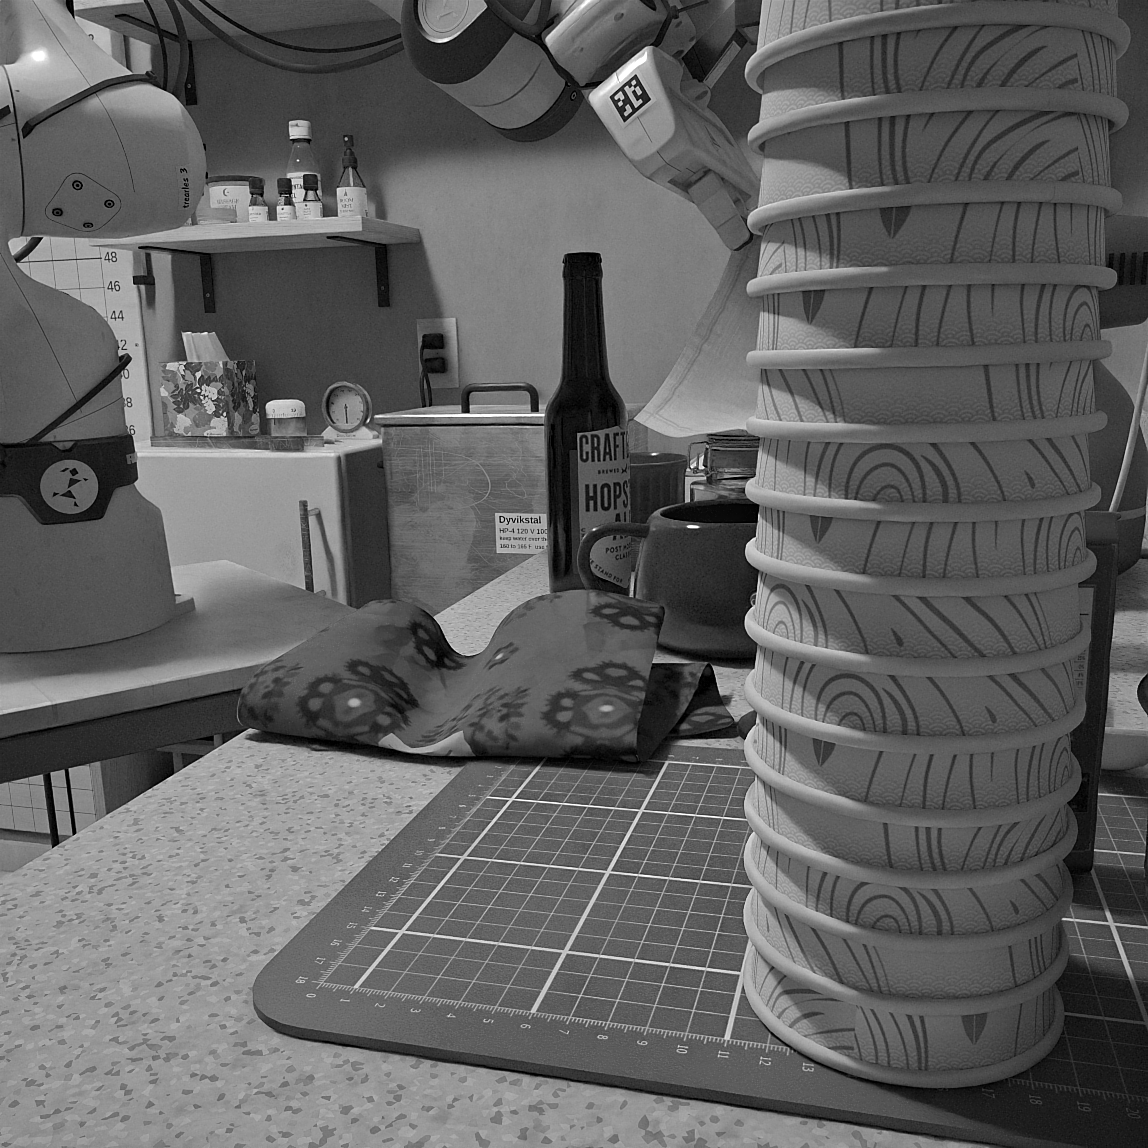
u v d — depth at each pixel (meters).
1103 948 0.312
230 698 0.723
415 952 0.319
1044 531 0.236
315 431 1.957
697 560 0.598
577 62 0.733
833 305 0.233
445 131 1.790
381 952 0.320
